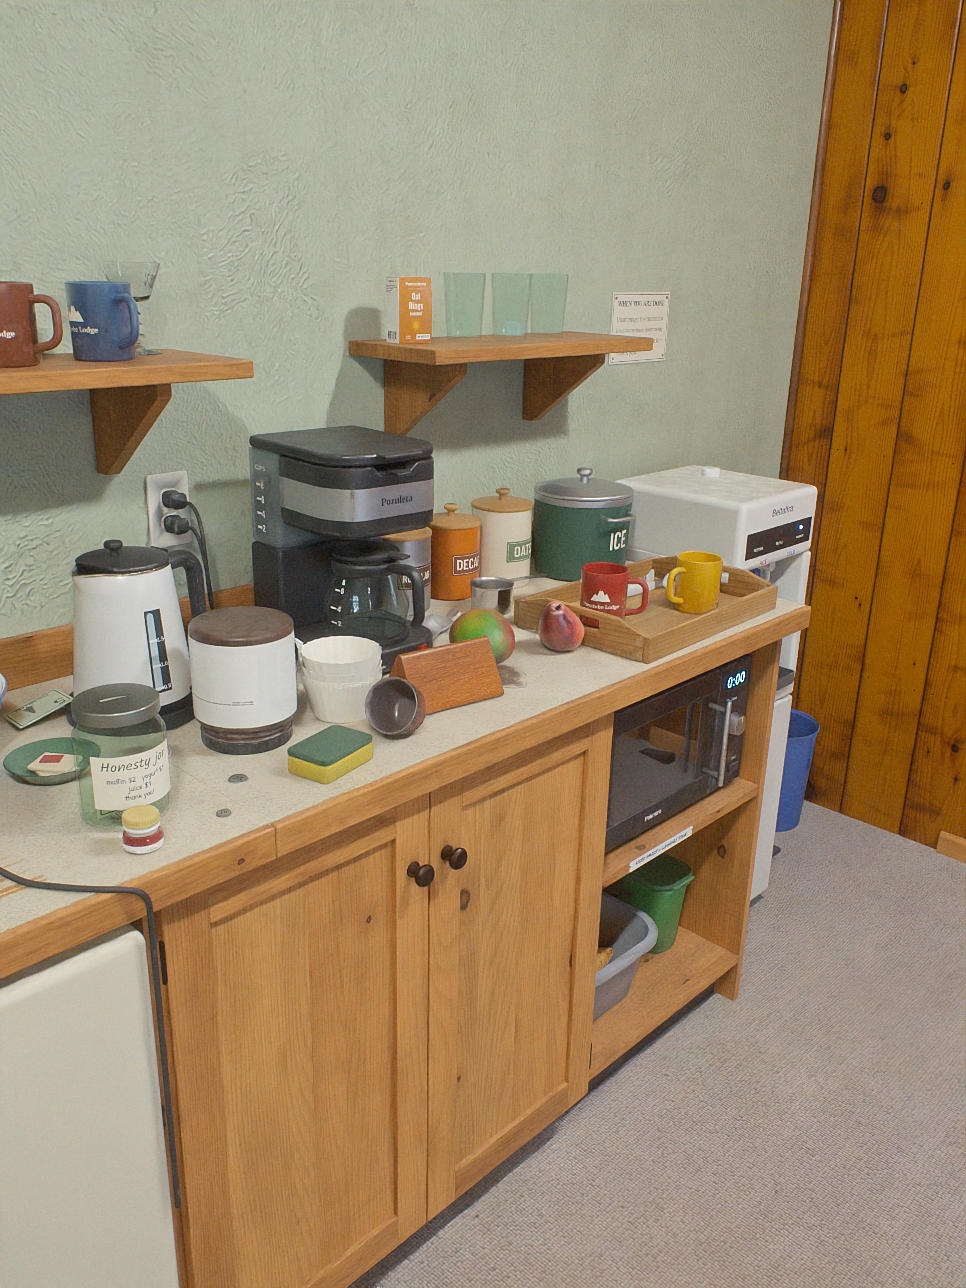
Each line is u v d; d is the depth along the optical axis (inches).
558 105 81.05
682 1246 69.06
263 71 63.29
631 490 84.19
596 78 83.19
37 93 54.77
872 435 111.46
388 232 72.69
